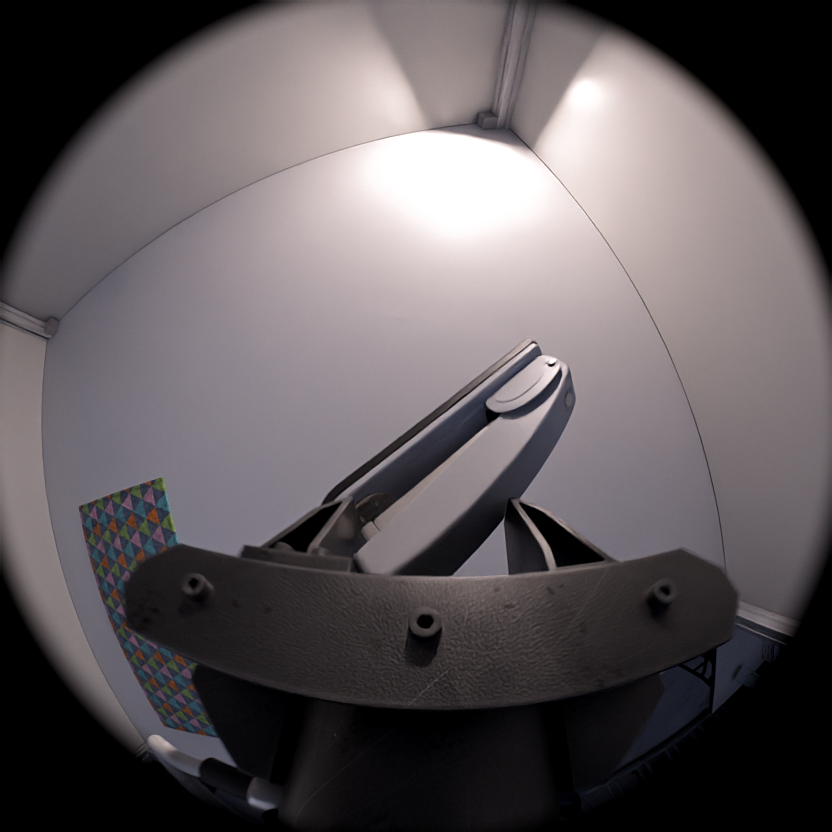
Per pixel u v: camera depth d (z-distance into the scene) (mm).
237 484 435
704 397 393
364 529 121
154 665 369
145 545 415
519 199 511
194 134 357
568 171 481
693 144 208
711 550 386
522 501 106
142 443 451
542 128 466
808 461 197
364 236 501
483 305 471
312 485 432
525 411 131
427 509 110
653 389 441
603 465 424
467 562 408
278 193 533
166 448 448
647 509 409
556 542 93
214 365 469
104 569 404
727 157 173
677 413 432
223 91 302
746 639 477
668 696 1029
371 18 253
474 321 467
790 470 231
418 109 495
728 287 277
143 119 261
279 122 425
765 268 204
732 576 355
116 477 441
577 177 469
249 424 450
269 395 457
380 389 453
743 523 333
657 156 278
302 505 428
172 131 323
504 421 131
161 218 497
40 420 467
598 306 468
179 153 377
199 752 329
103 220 395
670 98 187
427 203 511
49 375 493
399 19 265
